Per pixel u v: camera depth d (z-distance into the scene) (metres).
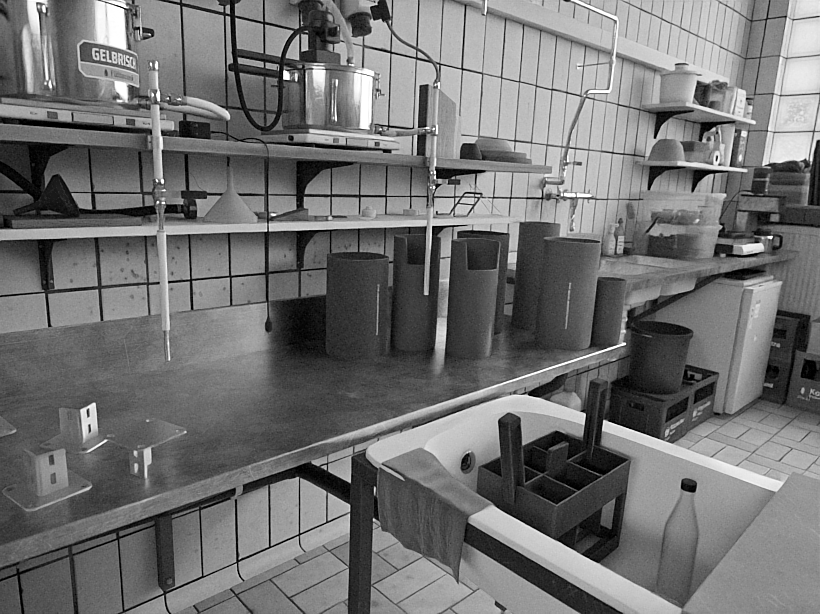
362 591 1.394
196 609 1.899
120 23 1.248
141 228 1.390
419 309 1.976
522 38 2.565
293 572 2.091
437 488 1.172
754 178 3.940
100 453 1.207
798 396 3.862
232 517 2.008
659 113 3.499
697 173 4.001
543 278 2.119
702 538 1.333
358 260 1.815
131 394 1.524
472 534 1.087
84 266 1.551
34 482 1.037
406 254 1.943
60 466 1.054
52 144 1.260
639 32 3.202
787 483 1.207
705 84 3.802
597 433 1.431
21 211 1.309
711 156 3.609
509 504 1.248
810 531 1.038
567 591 0.946
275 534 2.147
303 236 1.964
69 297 1.541
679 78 3.226
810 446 3.321
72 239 1.520
